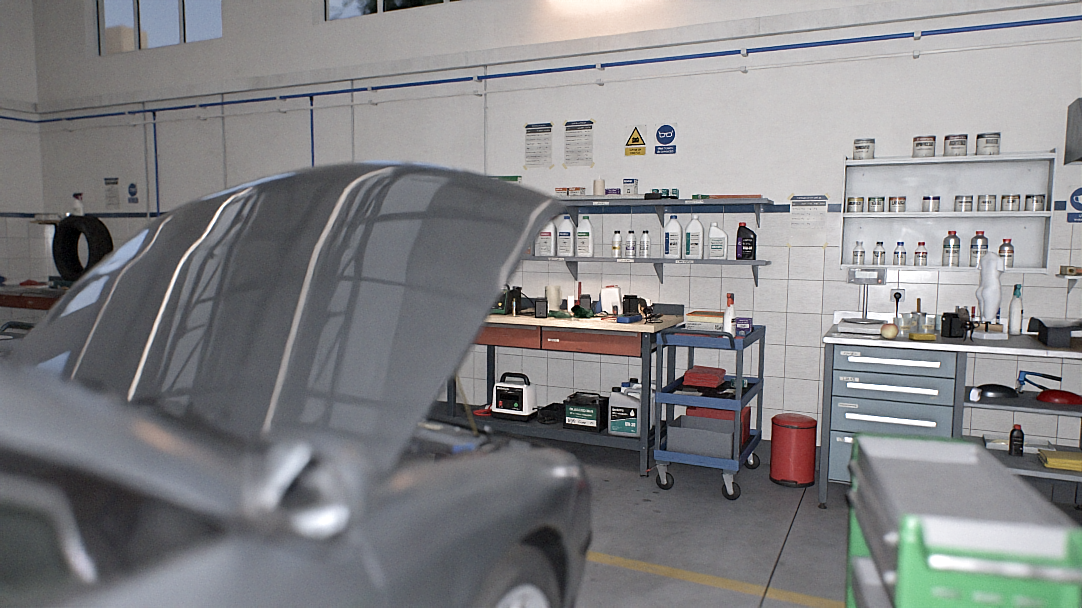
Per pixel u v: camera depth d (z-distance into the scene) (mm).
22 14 7276
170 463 1057
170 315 2057
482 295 1820
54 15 7218
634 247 4720
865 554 2319
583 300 4773
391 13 5535
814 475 4235
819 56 4290
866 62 4187
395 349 1743
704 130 4609
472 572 1524
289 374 1756
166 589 963
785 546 3367
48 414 942
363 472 1002
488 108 5249
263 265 2093
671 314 4778
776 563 3195
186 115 6553
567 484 2006
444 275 1892
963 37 3975
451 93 5369
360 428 1603
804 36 4316
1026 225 3918
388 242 2035
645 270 4849
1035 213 3775
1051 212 3745
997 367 4035
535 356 5252
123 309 2173
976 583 1608
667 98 4693
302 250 2094
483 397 5467
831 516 3739
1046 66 3828
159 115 6701
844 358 3744
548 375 5220
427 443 2606
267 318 1919
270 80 6020
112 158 7026
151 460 1032
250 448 1070
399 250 1998
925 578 1633
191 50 6460
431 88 5439
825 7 4255
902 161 4015
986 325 3749
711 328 4364
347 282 1944
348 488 971
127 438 1021
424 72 5438
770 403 4574
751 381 4502
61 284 6625
